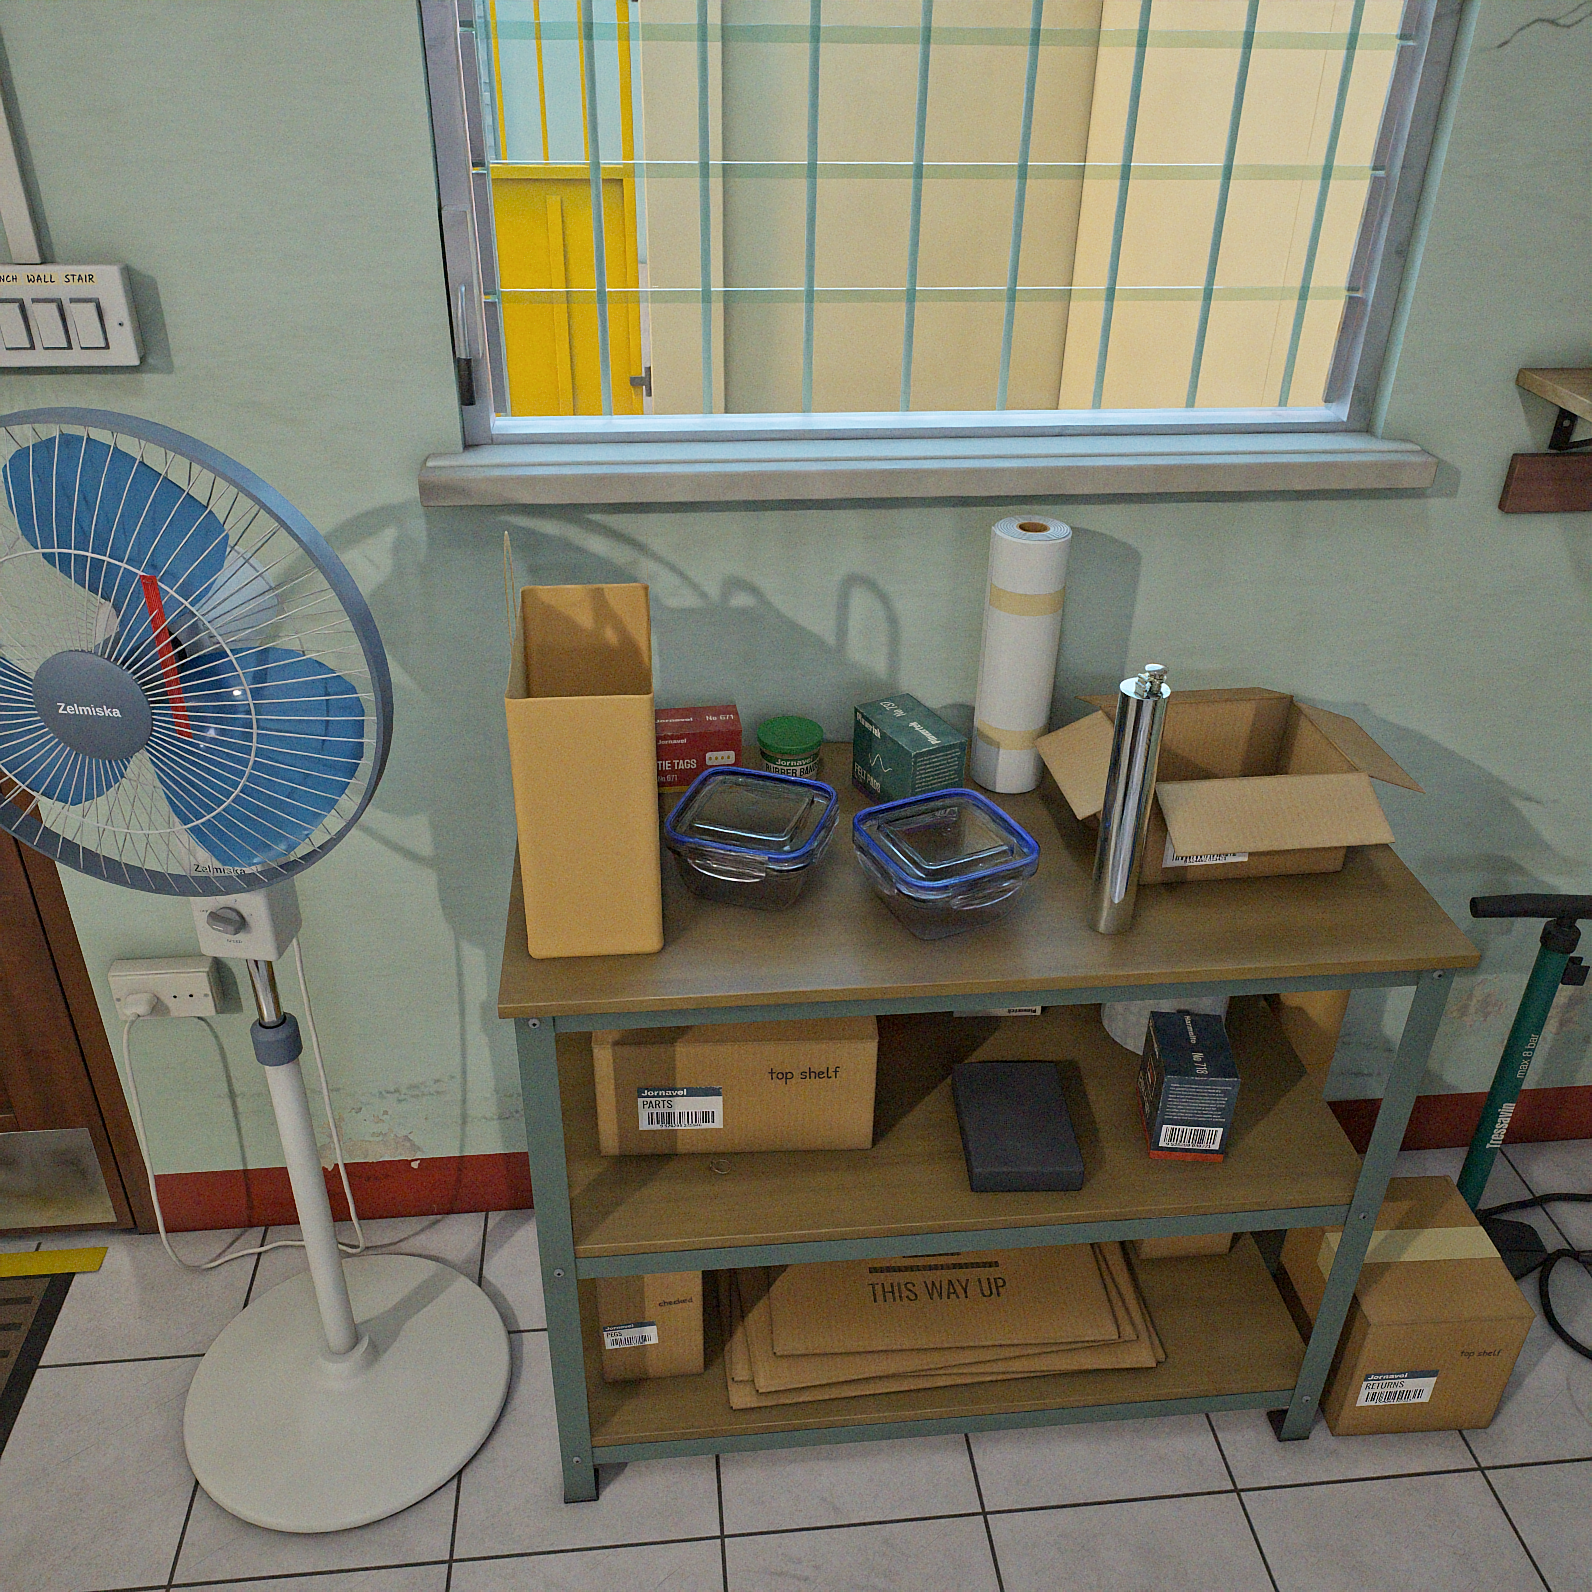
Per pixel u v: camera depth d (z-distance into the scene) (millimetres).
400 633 1585
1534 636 1740
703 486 1471
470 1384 1769
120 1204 1974
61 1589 1573
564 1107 1634
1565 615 1729
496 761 1680
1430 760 1818
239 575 1268
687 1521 1652
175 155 1322
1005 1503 1678
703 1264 1491
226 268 1376
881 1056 1718
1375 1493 1697
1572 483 1623
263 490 1084
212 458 1071
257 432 1458
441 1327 1833
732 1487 1690
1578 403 1466
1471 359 1552
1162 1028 1586
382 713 1161
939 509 1577
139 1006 1731
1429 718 1785
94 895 1716
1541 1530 1661
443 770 1678
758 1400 1657
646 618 1429
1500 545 1672
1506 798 1862
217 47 1281
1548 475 1615
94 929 1740
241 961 1786
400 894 1760
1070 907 1418
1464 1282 1705
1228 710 1557
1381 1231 1770
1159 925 1395
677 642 1626
